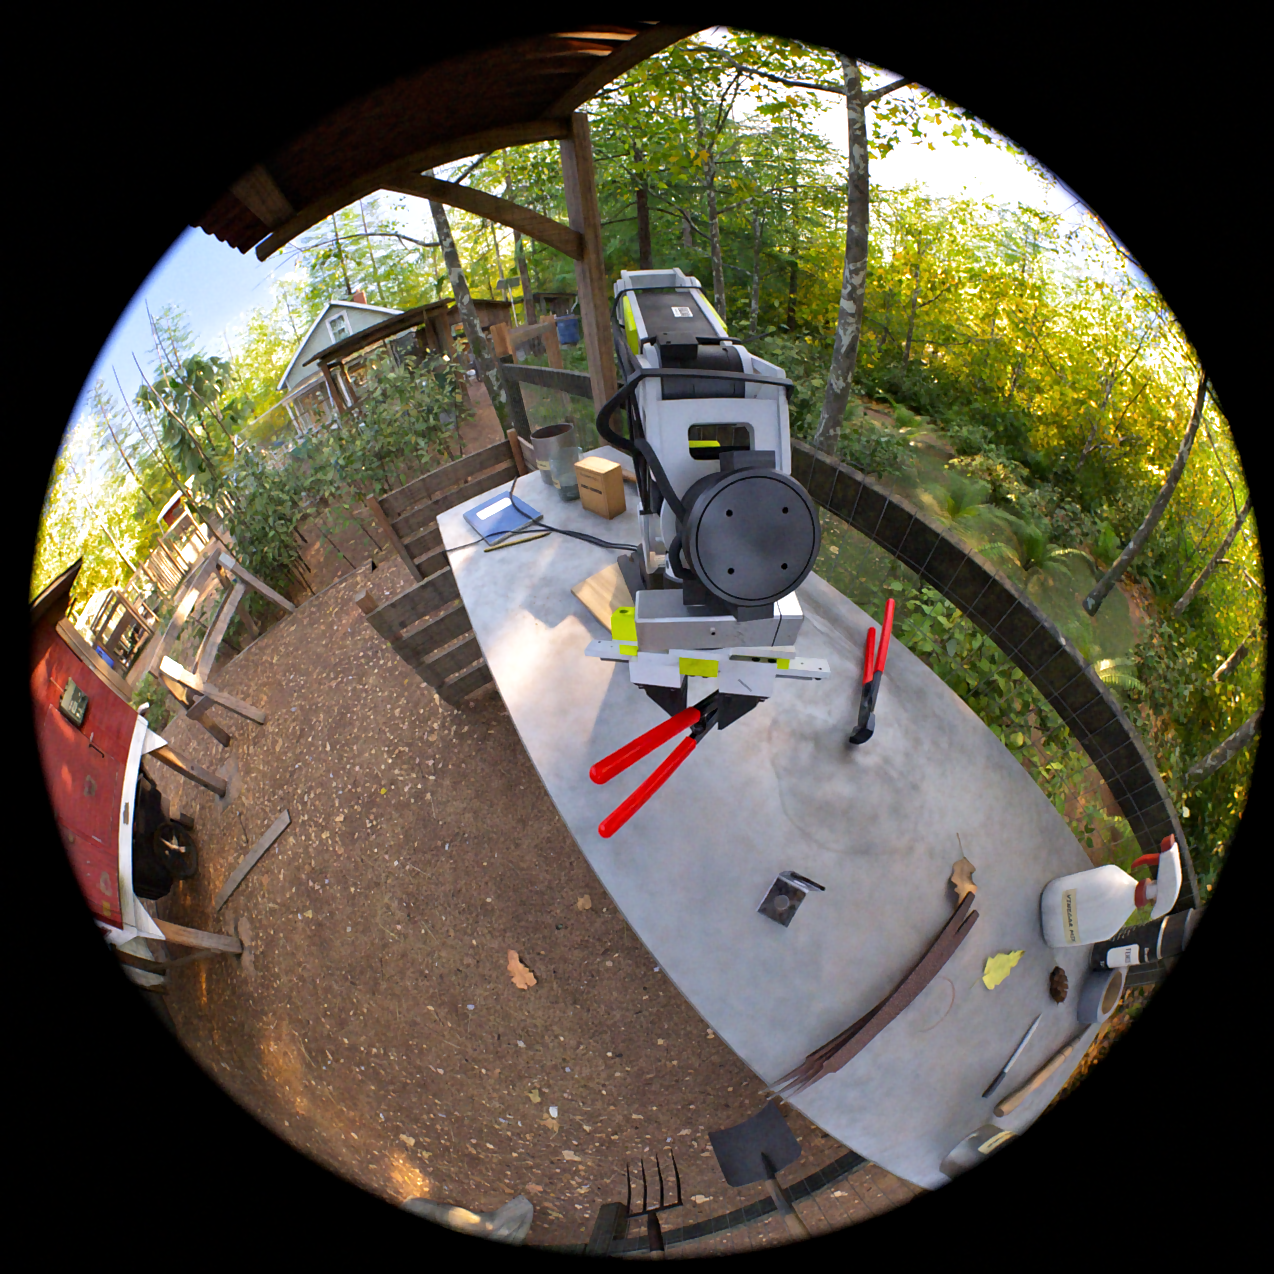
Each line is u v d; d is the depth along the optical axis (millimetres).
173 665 797
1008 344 2532
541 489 823
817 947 255
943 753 362
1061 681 284
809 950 254
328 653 1696
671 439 161
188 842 771
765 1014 216
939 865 278
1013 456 2873
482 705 1431
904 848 302
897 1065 132
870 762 373
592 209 425
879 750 380
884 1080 122
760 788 372
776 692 445
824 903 283
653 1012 714
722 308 3418
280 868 887
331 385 2828
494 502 792
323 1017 485
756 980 242
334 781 1200
